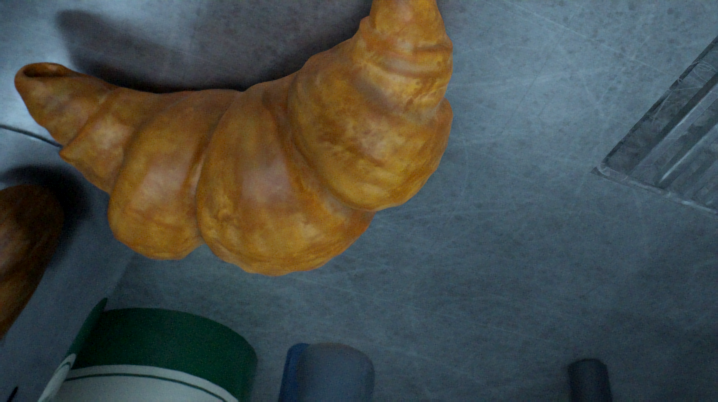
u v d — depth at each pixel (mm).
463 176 276
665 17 239
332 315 322
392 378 359
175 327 303
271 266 213
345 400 98
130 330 297
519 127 263
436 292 319
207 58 231
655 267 324
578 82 253
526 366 364
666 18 240
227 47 229
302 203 204
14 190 229
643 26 241
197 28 224
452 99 252
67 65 228
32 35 220
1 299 211
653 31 242
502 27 235
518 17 234
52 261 228
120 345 291
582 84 254
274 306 314
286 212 204
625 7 235
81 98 210
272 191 201
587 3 233
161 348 295
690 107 268
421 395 372
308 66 217
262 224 203
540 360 362
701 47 249
